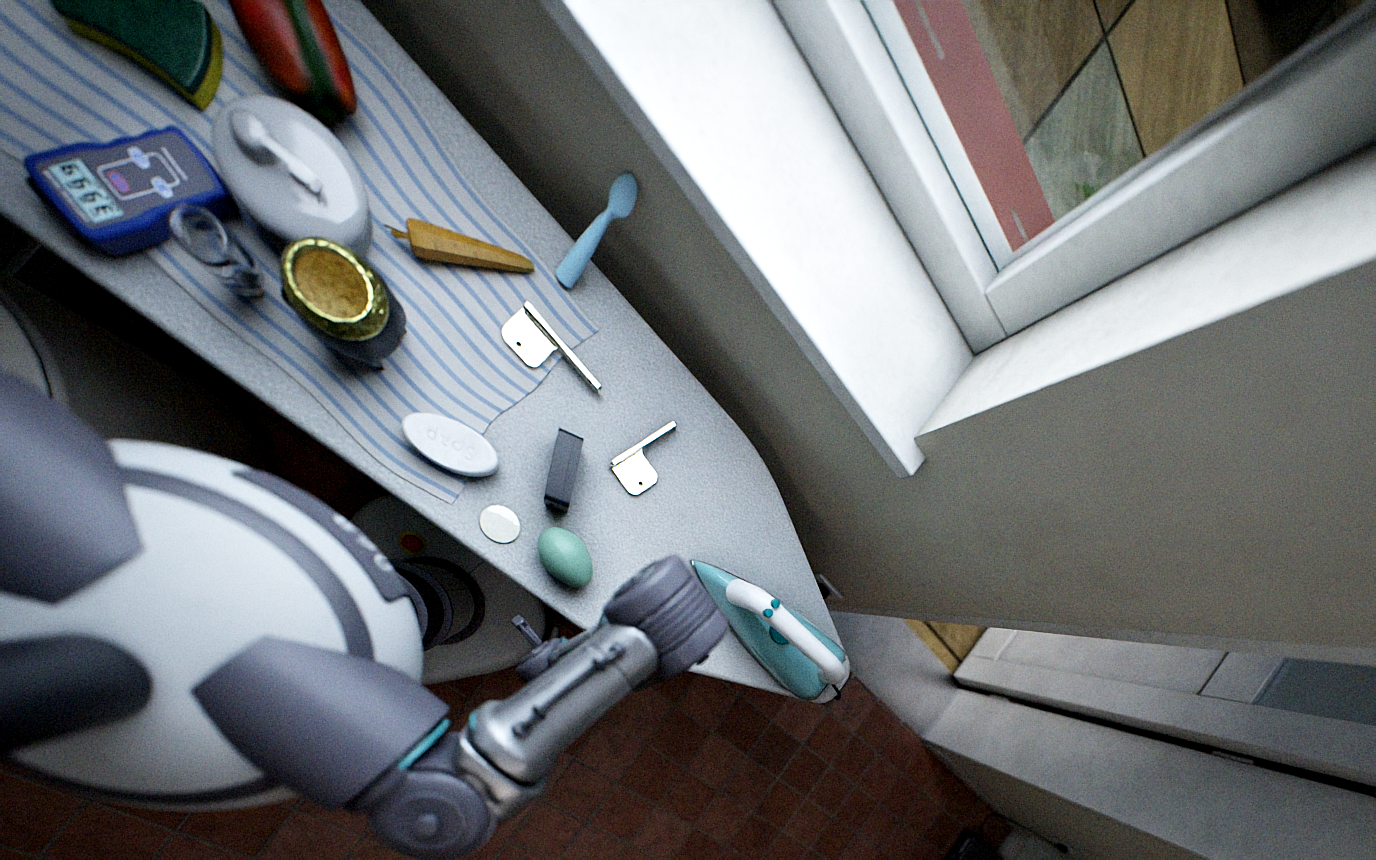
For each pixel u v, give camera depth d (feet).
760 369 2.349
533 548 2.297
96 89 1.531
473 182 1.923
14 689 0.778
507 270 2.012
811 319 1.816
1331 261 0.993
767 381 2.393
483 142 1.912
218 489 1.107
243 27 1.515
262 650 1.111
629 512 2.425
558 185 2.149
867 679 6.620
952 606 3.159
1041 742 5.772
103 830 3.977
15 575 0.932
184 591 1.039
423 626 2.523
